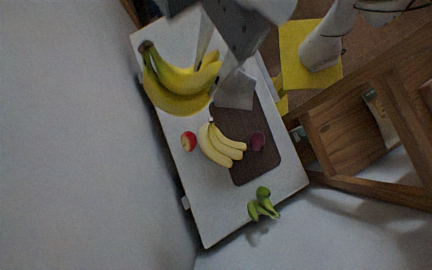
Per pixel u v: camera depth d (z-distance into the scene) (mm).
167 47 700
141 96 776
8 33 266
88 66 451
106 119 436
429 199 307
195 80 294
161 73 271
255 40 199
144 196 472
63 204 250
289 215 583
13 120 228
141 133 615
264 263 444
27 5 326
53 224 228
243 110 661
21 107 244
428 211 316
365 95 594
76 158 302
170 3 101
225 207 627
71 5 488
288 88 792
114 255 303
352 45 1579
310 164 931
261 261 457
